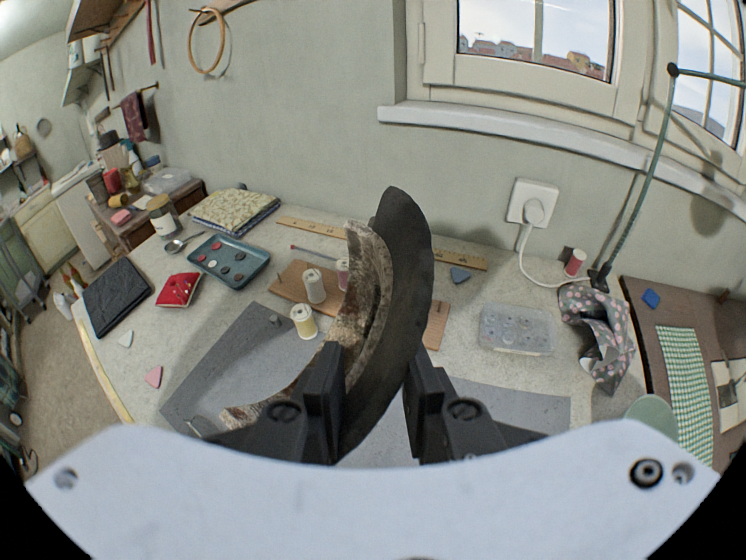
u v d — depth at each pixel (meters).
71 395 0.578
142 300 0.395
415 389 0.066
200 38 0.507
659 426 0.113
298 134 0.566
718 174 0.203
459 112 0.391
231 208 0.627
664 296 0.316
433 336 0.346
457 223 0.528
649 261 0.352
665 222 0.299
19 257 0.901
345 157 0.552
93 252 1.420
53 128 1.288
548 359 0.294
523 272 0.435
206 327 0.367
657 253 0.334
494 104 0.433
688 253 0.282
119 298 0.374
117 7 0.510
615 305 0.272
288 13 0.406
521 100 0.405
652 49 0.207
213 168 0.777
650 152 0.295
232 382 0.292
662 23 0.152
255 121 0.595
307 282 0.376
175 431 0.213
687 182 0.227
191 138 0.746
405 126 0.461
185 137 0.759
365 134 0.503
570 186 0.382
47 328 0.858
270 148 0.624
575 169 0.362
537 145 0.376
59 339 0.838
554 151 0.366
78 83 0.875
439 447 0.050
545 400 0.244
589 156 0.338
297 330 0.372
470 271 0.462
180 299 0.382
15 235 0.783
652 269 0.354
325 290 0.429
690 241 0.271
